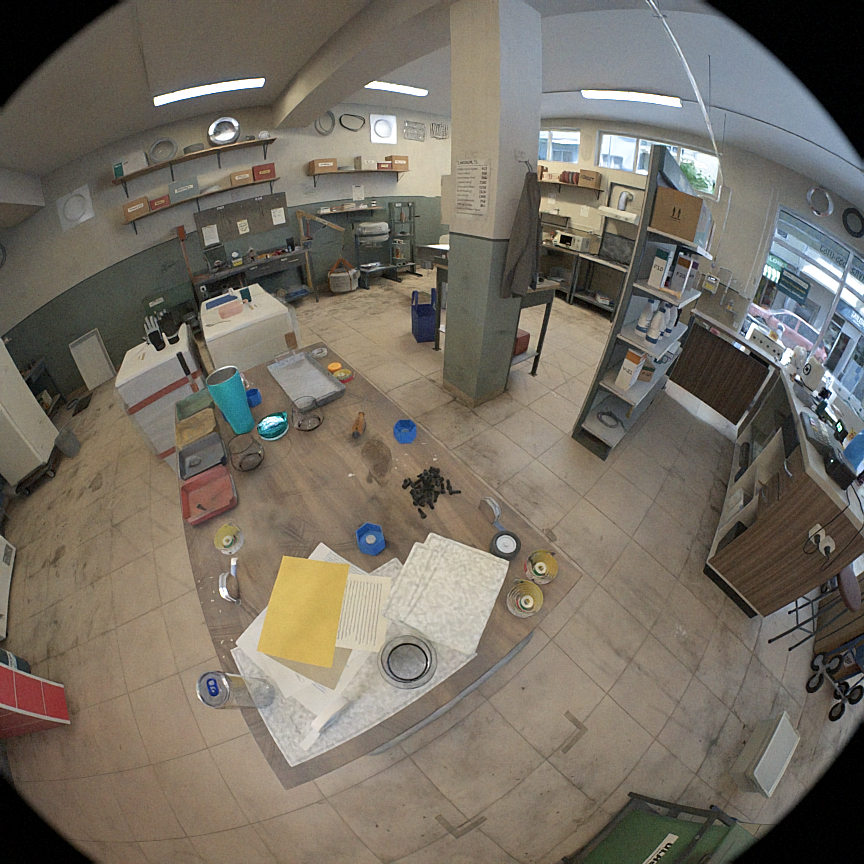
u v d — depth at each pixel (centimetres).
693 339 207.6
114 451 199.3
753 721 45.1
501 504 66.9
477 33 57.8
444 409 227.5
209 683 26.7
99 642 88.9
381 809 59.4
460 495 69.1
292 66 138.8
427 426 214.1
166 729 68.7
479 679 43.6
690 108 99.4
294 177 324.8
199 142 210.8
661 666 89.6
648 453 190.7
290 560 57.0
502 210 131.2
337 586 53.1
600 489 170.2
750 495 126.6
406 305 393.3
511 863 34.9
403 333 325.2
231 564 54.6
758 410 154.8
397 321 351.1
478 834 48.8
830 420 73.1
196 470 69.7
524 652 108.2
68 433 184.9
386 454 78.6
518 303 186.5
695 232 80.5
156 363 134.0
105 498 161.8
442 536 61.7
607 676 93.3
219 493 68.6
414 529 63.0
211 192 255.6
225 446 81.4
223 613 47.6
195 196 245.9
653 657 94.1
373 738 33.5
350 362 281.1
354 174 369.4
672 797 37.2
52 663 65.6
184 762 59.3
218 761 64.9
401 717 36.4
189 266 318.9
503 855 38.9
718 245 217.9
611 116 209.7
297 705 36.5
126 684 78.1
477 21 51.3
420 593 51.0
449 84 217.6
